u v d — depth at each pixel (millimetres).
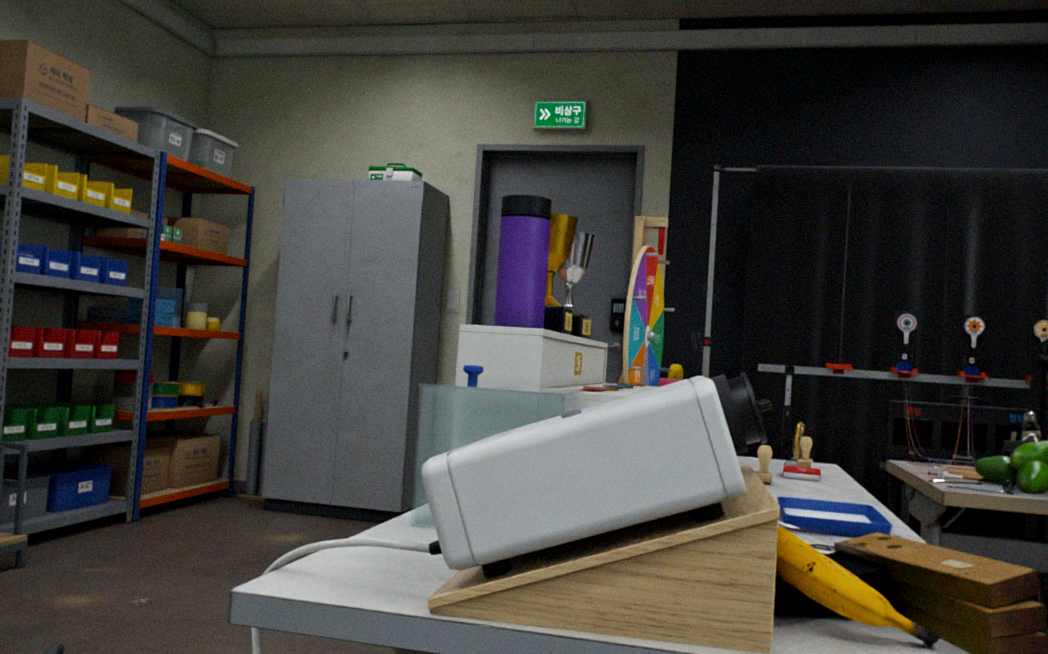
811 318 4511
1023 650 635
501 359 1153
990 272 4367
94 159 4588
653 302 1981
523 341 1147
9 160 3602
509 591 650
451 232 5235
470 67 5259
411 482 4879
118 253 4901
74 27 4490
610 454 632
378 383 4810
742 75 4901
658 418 628
